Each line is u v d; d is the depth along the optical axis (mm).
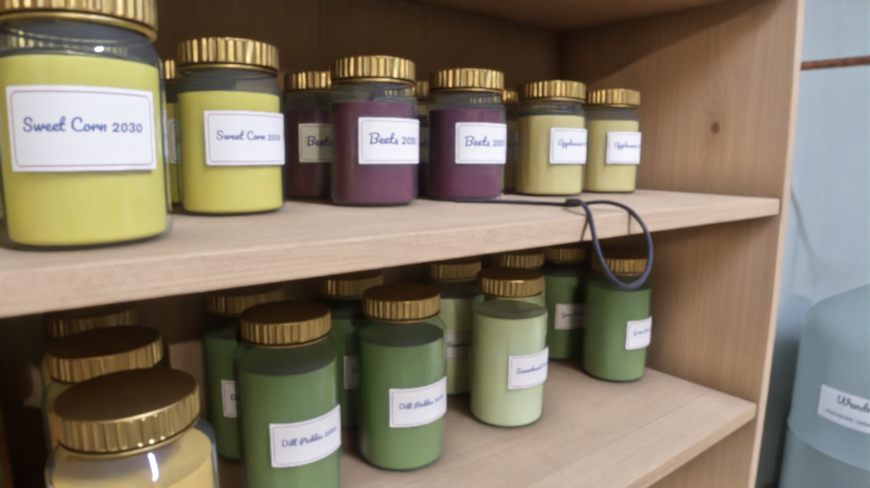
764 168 652
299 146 555
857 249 1657
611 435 607
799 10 605
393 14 692
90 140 247
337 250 298
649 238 442
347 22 656
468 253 354
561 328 822
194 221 376
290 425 446
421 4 711
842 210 1681
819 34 1545
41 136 240
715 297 716
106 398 298
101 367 361
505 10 737
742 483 704
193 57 386
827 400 1306
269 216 409
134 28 264
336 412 477
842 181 1674
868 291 1326
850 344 1252
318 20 634
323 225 357
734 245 690
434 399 532
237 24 580
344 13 652
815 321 1367
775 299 661
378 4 677
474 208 480
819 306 1405
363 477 526
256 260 271
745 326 687
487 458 561
